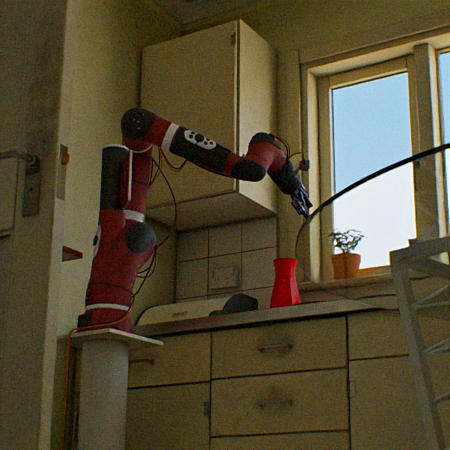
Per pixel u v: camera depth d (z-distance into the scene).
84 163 3.550
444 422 2.610
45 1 2.214
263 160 3.171
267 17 4.065
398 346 2.734
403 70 3.778
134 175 3.265
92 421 2.783
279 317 2.932
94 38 3.720
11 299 2.021
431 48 3.692
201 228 3.950
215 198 3.605
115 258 2.925
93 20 3.732
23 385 1.940
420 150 3.569
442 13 3.621
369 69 3.844
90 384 2.820
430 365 2.672
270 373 2.924
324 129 3.877
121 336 2.816
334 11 3.897
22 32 2.246
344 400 2.775
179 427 3.036
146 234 2.988
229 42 3.727
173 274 3.935
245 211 3.744
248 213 3.767
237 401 2.954
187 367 3.080
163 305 3.649
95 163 3.606
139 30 3.995
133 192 3.237
